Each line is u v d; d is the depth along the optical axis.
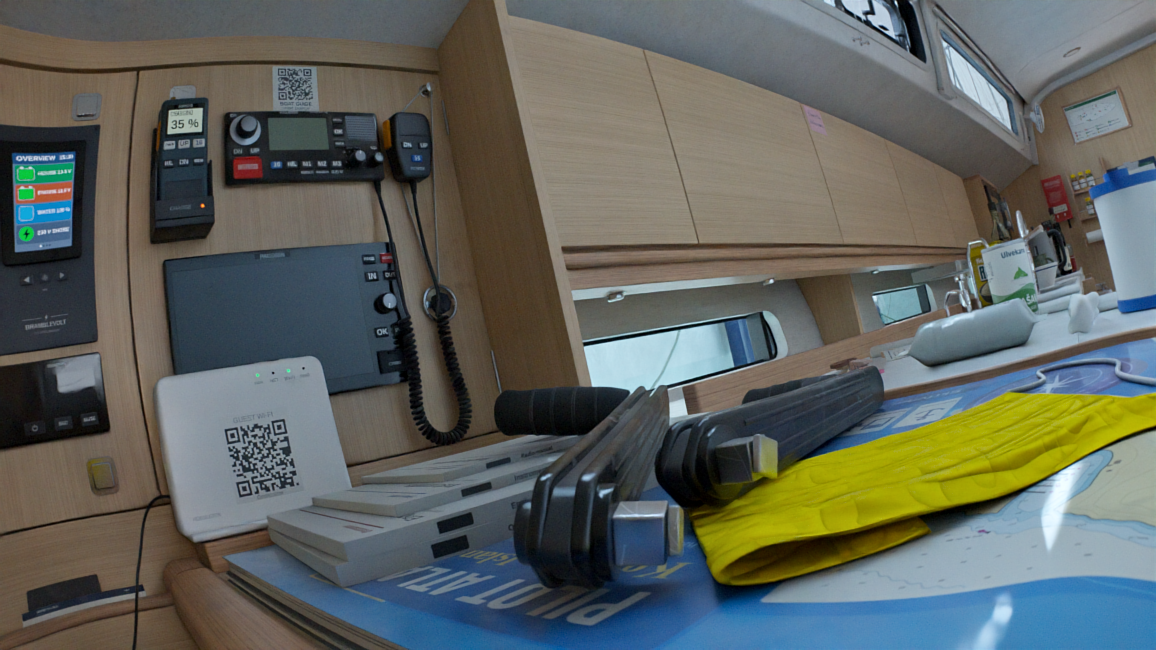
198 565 0.453
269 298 0.610
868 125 1.619
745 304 1.363
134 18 0.503
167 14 0.527
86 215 0.486
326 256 0.661
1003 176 2.875
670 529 0.205
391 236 0.710
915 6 1.531
